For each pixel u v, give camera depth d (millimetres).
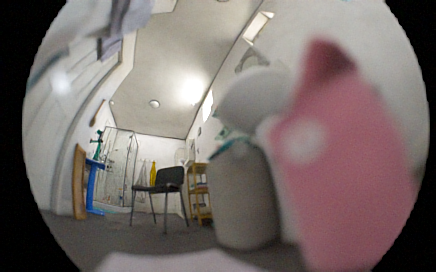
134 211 2016
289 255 215
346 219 88
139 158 2908
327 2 346
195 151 2568
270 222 453
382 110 90
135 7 267
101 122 1842
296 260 171
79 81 478
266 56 1041
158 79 2057
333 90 159
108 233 325
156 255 277
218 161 630
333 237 92
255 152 674
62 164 297
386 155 65
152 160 3098
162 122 3147
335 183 128
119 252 185
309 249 130
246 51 1331
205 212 1186
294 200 202
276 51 920
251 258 271
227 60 1909
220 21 1392
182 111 2957
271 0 944
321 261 86
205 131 2311
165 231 671
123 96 2098
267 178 610
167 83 2192
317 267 84
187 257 285
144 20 455
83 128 628
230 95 623
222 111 718
